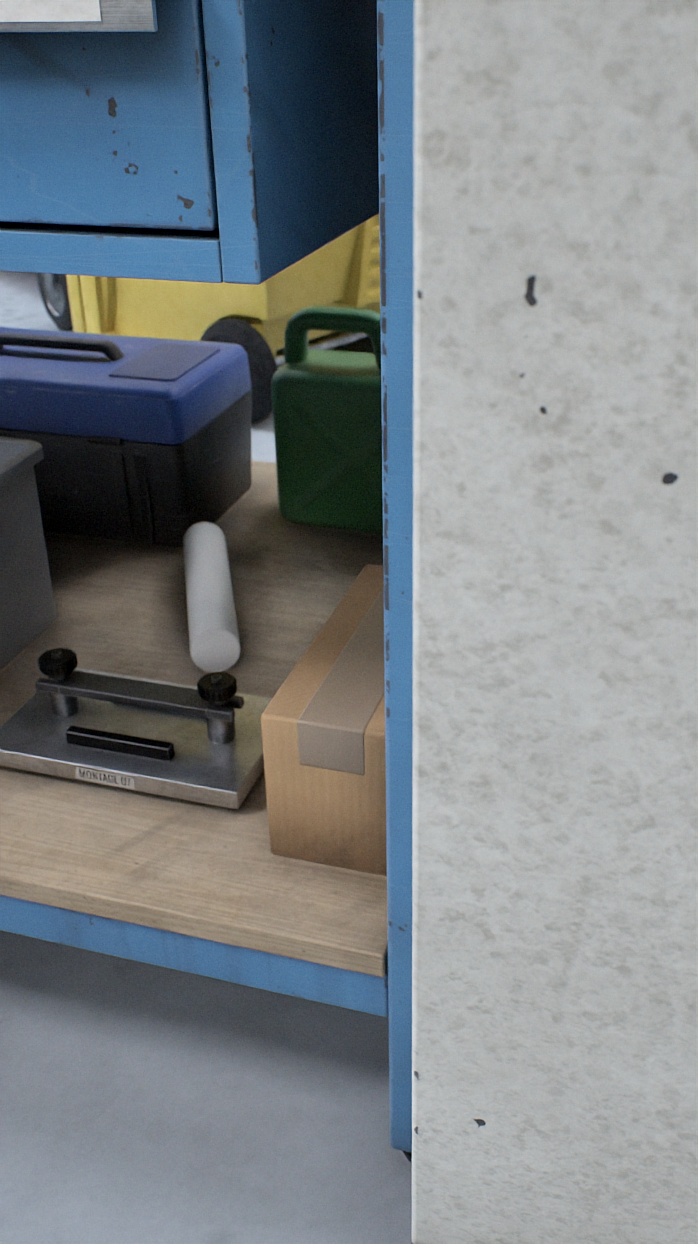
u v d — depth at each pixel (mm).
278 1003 968
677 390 257
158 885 802
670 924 328
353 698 785
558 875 332
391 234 519
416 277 262
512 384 267
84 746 911
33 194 564
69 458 1259
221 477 1332
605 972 344
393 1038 772
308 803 794
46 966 1008
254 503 1391
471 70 238
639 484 269
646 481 269
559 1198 399
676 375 255
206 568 1135
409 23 476
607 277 249
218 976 802
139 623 1133
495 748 317
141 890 798
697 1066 351
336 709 773
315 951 757
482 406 271
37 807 880
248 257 548
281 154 557
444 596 299
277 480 1317
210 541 1192
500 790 323
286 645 1091
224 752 902
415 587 301
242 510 1373
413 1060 388
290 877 808
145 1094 891
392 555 597
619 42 228
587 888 331
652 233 243
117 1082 901
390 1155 841
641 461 267
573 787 316
